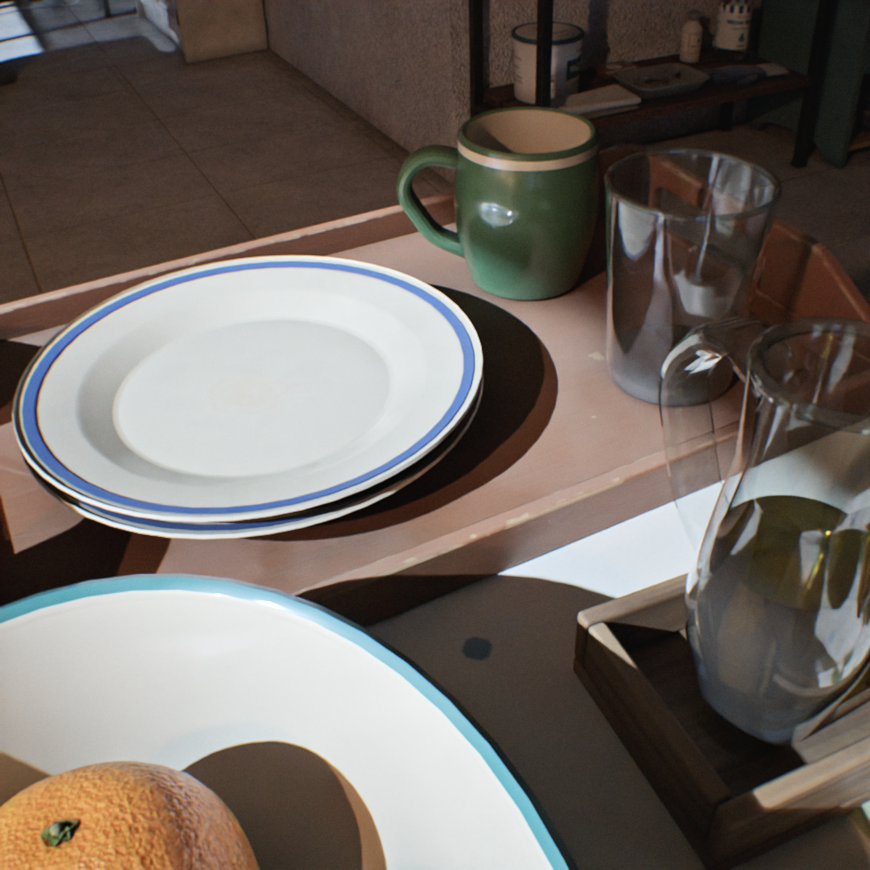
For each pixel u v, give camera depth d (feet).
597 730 1.049
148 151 9.244
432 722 0.782
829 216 7.760
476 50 7.651
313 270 1.664
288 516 1.207
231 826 0.768
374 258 1.883
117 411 1.415
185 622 0.891
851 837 0.937
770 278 1.625
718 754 0.989
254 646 0.881
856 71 8.013
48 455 1.270
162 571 1.226
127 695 0.899
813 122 8.614
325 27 10.002
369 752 0.834
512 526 1.202
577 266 1.715
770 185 8.258
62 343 1.490
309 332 1.575
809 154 8.797
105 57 11.835
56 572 1.228
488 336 1.647
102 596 0.884
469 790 0.751
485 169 1.590
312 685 0.863
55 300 1.687
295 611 0.861
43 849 0.690
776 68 8.098
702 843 0.913
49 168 8.998
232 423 1.384
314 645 0.856
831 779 0.886
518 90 7.662
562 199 1.600
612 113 7.414
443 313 1.531
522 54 7.443
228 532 1.185
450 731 0.767
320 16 10.039
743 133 9.236
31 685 0.872
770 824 0.886
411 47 8.332
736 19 8.212
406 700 0.802
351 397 1.427
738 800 0.866
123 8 13.794
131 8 13.772
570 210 1.617
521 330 1.660
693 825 0.915
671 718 0.940
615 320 1.678
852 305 1.481
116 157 9.152
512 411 1.477
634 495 1.287
